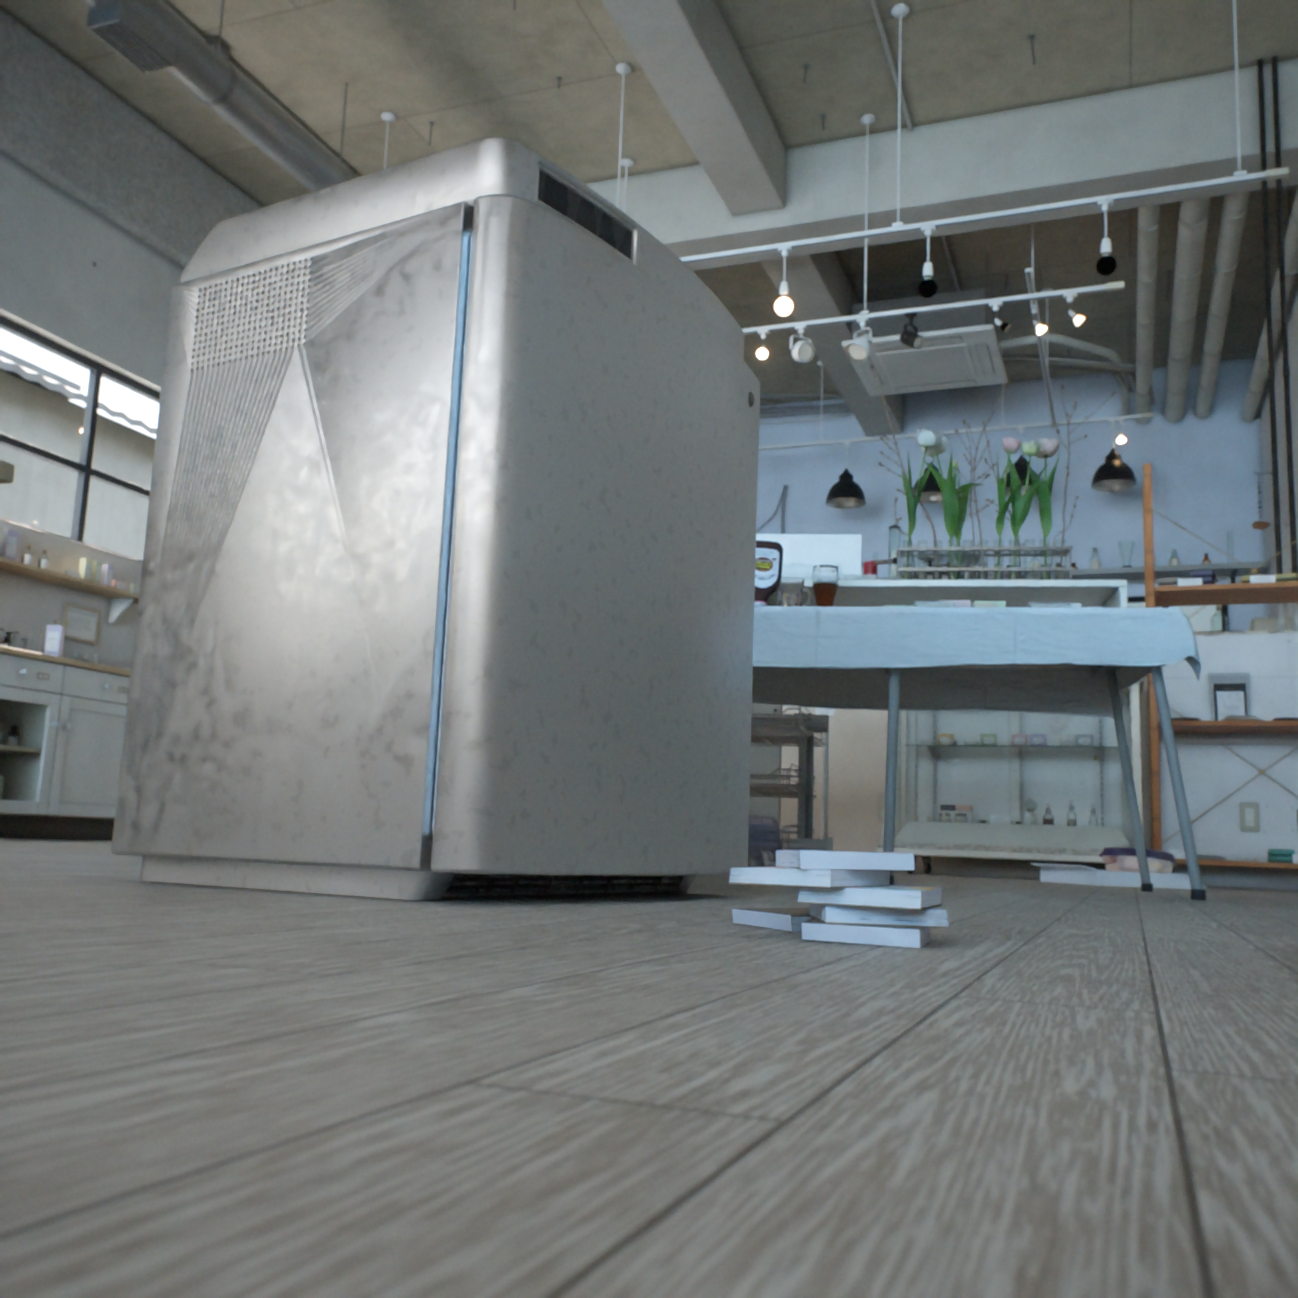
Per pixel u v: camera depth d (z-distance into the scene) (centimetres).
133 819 170.4
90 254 641.3
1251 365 923.9
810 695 415.8
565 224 160.8
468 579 147.3
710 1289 21.8
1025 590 378.4
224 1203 25.7
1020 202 632.7
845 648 323.9
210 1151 29.8
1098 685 400.2
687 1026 53.4
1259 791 531.3
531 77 618.9
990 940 118.0
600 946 93.0
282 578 163.0
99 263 646.7
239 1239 23.5
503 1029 50.5
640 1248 23.8
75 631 625.5
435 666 148.0
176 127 676.4
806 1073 43.3
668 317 179.0
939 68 599.8
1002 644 317.1
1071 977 83.5
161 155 676.6
